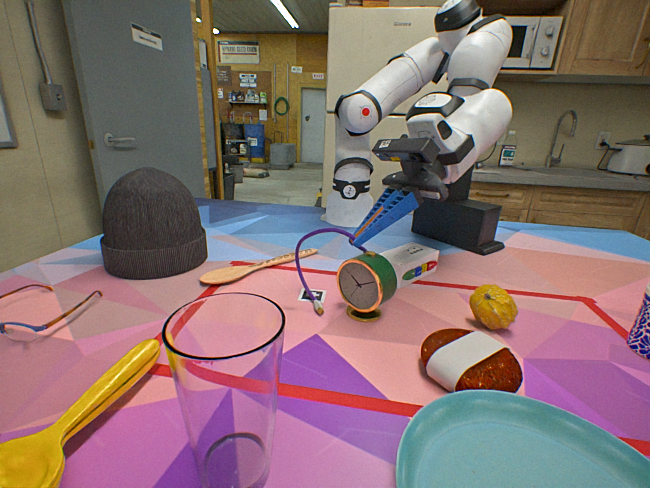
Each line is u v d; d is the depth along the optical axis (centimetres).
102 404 33.1
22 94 138.4
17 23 134.2
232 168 621.3
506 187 185.5
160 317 53.4
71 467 30.2
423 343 45.0
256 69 932.3
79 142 167.5
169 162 217.2
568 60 182.9
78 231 171.3
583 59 182.1
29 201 145.0
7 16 130.5
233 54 926.4
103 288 61.5
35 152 145.8
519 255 86.2
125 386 35.7
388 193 57.0
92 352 44.9
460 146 53.1
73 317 52.4
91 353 44.7
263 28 869.4
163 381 40.5
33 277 64.6
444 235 92.5
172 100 214.5
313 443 33.4
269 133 985.2
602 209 182.3
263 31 892.4
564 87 215.2
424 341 45.6
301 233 96.5
